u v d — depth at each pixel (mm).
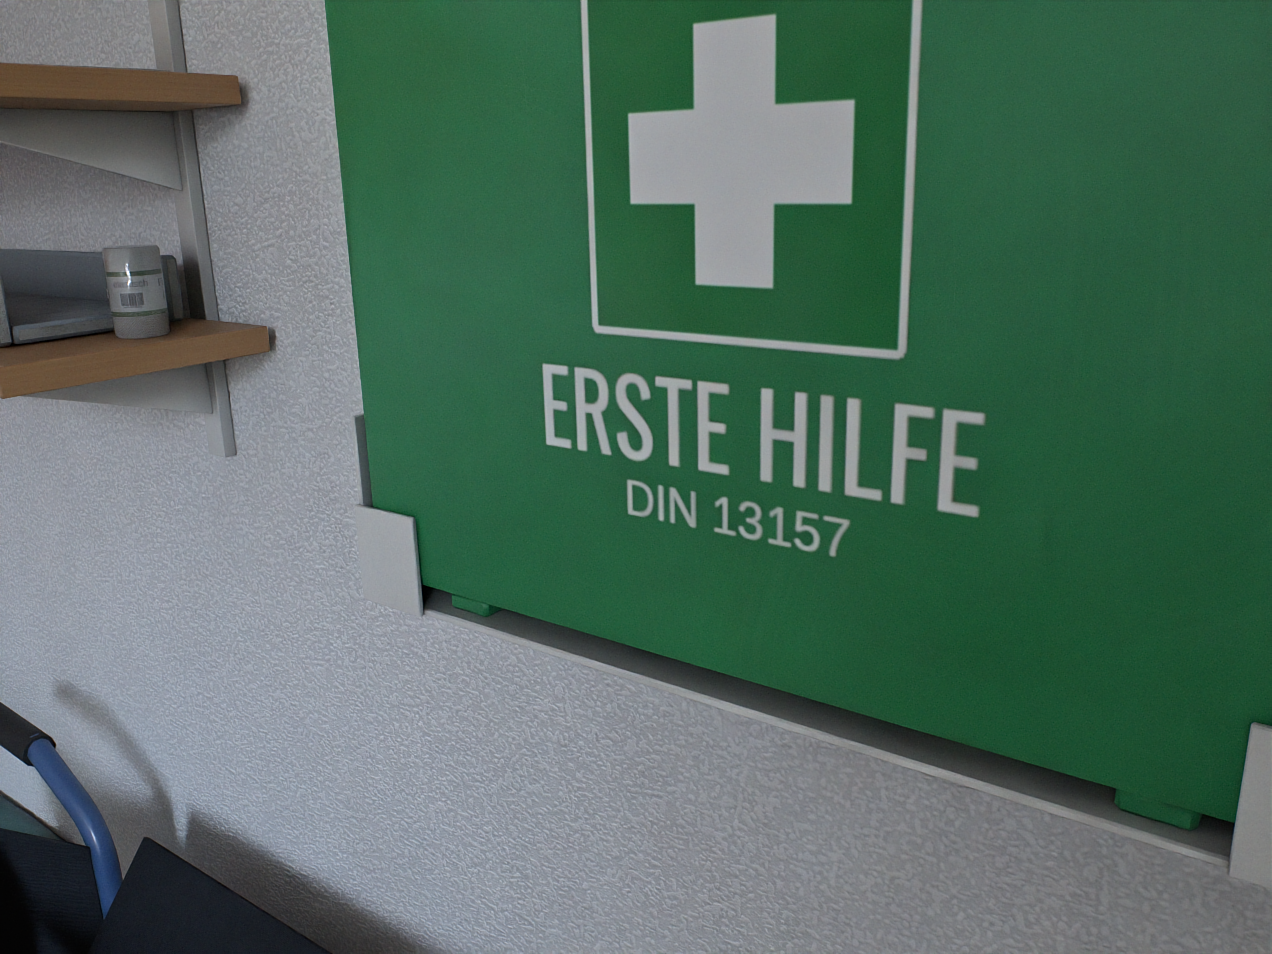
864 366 341
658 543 409
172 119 772
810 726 389
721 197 356
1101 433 302
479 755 756
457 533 477
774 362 360
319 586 824
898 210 322
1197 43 266
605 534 424
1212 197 272
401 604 508
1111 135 282
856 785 570
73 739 1185
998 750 346
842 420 350
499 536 461
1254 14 257
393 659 790
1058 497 314
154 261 714
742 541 386
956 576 339
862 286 334
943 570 341
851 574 362
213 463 873
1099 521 308
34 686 1215
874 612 360
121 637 1051
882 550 353
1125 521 304
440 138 426
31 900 954
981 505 329
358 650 814
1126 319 291
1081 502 310
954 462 330
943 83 305
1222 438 284
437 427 468
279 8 694
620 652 452
